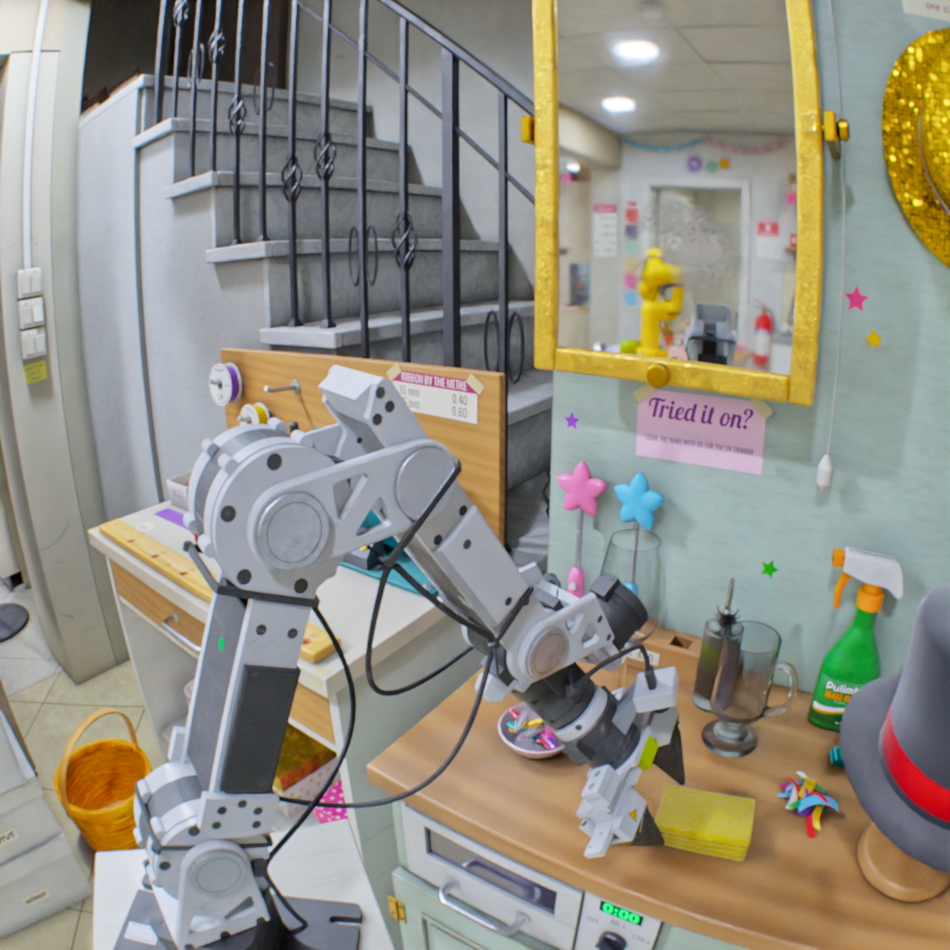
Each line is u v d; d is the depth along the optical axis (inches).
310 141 68.82
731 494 30.35
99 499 80.65
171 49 106.00
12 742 45.63
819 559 28.34
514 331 67.96
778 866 19.92
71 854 45.09
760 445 28.89
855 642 25.74
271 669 13.45
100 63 129.09
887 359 24.33
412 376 40.96
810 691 29.91
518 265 77.99
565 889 22.80
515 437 55.47
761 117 21.80
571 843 22.41
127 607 47.04
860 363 25.14
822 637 28.99
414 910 29.18
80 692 78.26
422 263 65.87
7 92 54.86
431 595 15.45
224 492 12.11
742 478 29.82
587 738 21.01
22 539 78.53
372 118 84.59
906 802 15.67
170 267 58.50
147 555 39.19
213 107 50.94
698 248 24.98
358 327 48.45
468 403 38.99
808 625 29.34
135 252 61.10
